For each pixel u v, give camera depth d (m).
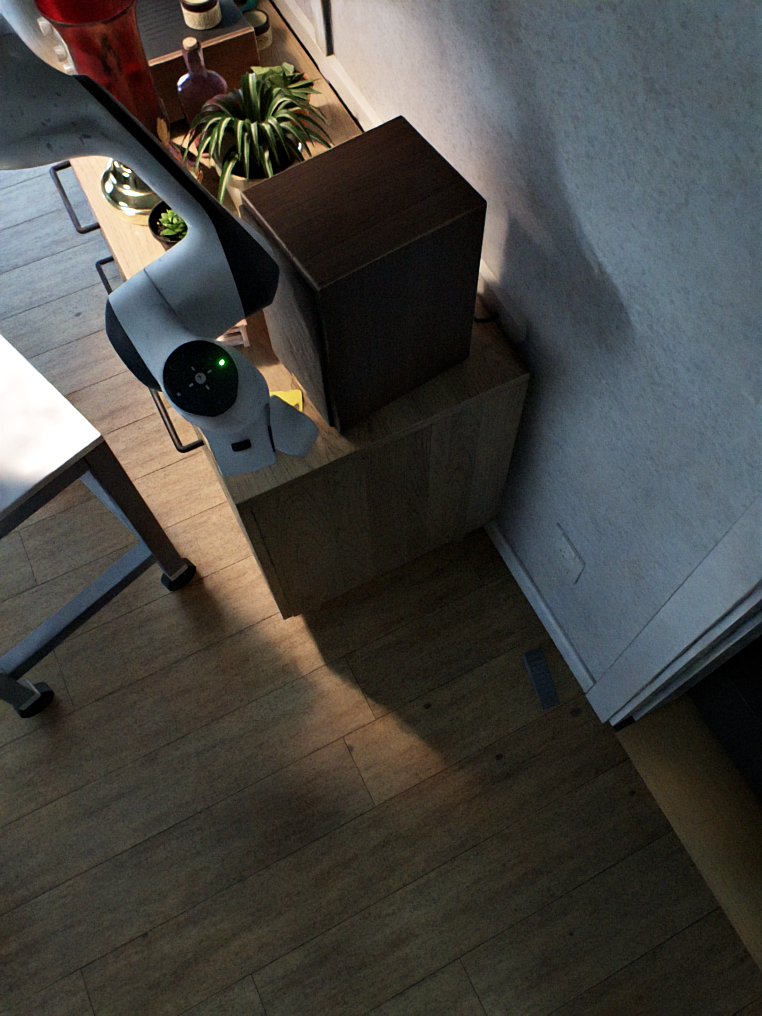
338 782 1.512
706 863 1.443
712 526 0.931
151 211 1.182
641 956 1.389
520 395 1.198
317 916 1.417
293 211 0.896
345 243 0.876
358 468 1.146
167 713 1.568
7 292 2.008
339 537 1.310
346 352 0.967
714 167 0.689
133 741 1.546
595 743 1.539
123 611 1.656
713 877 1.434
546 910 1.419
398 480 1.240
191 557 1.705
